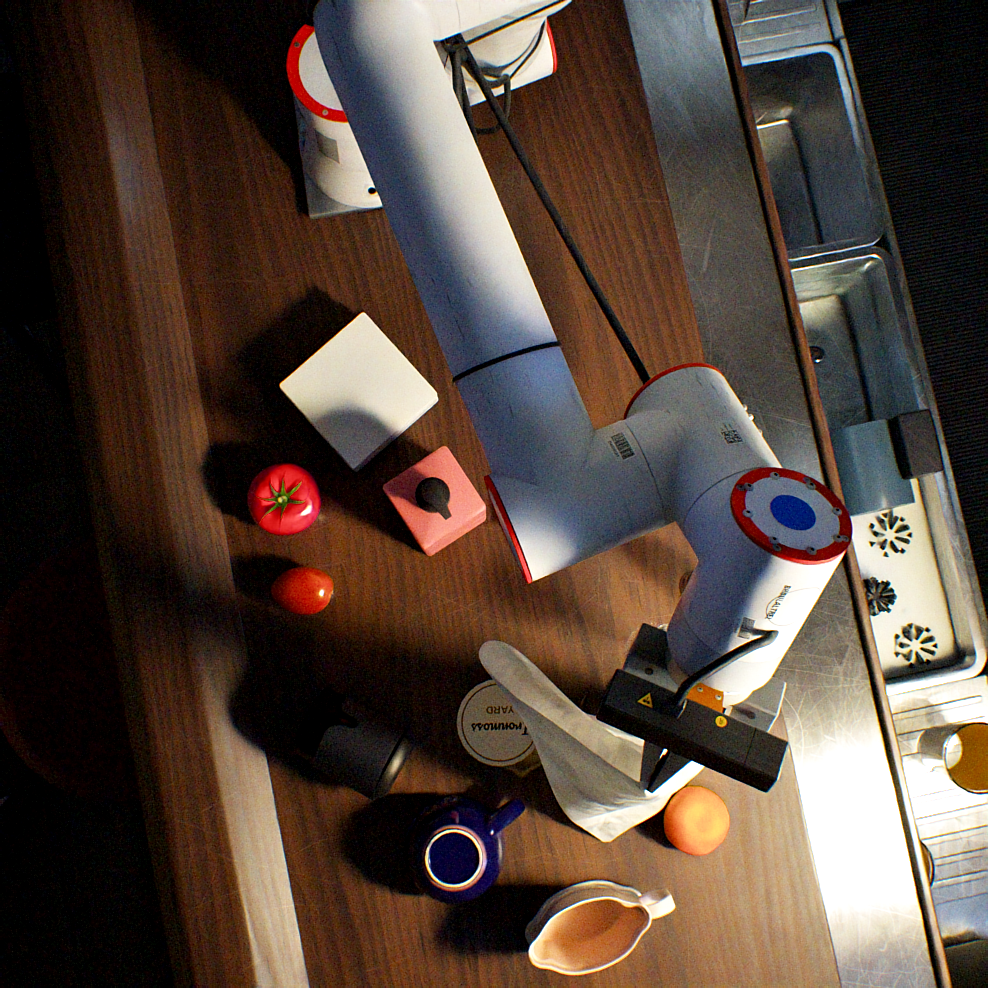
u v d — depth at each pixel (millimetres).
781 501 832
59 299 1479
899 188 2607
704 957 1419
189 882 1390
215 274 1490
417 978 1414
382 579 1457
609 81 1517
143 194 1484
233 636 1440
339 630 1451
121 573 1424
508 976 1415
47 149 1473
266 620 1451
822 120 1949
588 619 1454
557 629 1453
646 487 880
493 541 1462
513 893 1424
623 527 889
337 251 1494
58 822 2474
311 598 1408
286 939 1407
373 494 1466
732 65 1539
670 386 908
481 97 1343
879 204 1825
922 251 2596
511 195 1502
